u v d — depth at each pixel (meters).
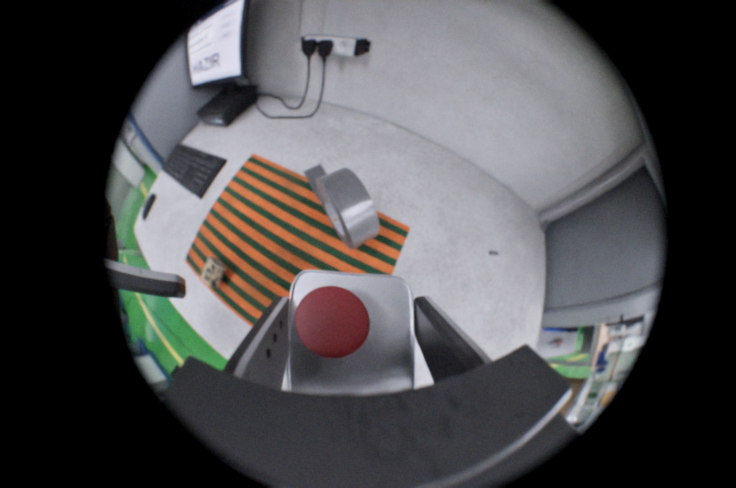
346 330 0.062
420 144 0.515
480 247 0.435
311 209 0.362
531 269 0.464
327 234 0.353
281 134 0.416
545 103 0.242
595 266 0.277
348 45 0.279
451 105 0.399
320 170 0.399
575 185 0.371
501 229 0.480
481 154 0.505
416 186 0.450
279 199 0.352
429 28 0.210
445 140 0.519
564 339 1.077
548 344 0.968
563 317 0.417
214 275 0.227
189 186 0.274
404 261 0.375
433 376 0.057
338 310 0.065
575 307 0.307
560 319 0.467
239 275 0.276
